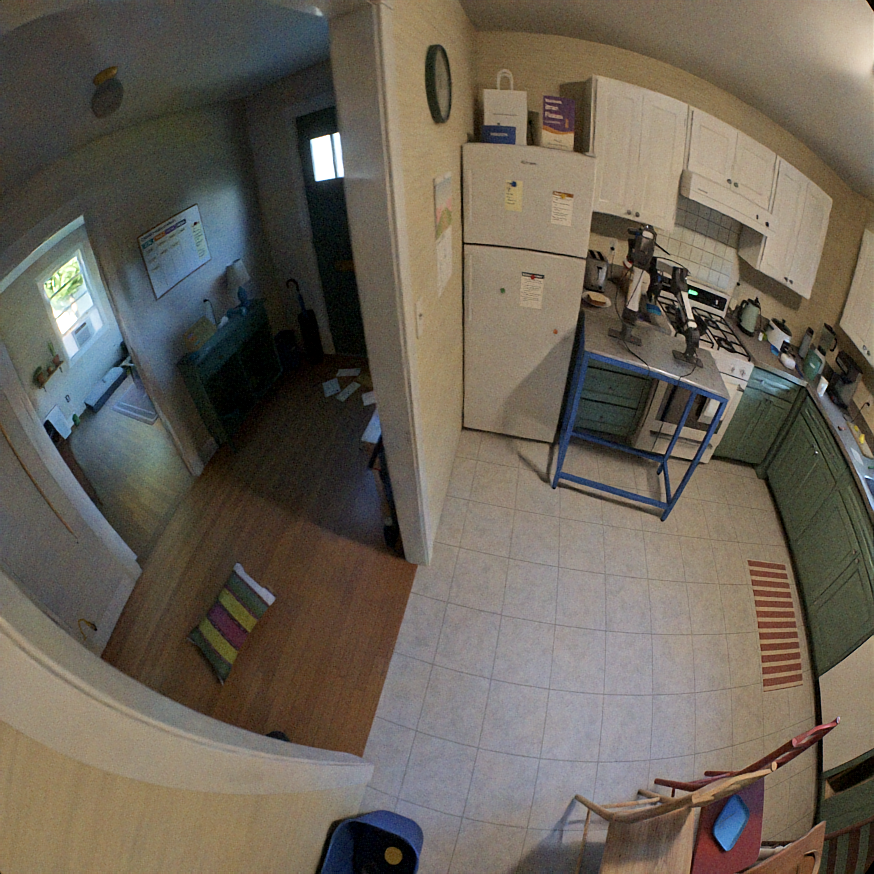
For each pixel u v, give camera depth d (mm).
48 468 972
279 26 879
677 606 1468
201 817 255
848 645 545
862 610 508
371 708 1330
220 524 2033
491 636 1543
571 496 2060
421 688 1394
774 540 1539
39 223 633
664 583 1577
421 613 1648
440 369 1550
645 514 1902
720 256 1667
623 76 1261
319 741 1209
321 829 660
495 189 1454
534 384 2081
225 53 909
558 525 1931
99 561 1359
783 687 890
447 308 1539
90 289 3140
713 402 1675
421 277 1091
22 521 759
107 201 1083
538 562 1788
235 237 2335
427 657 1494
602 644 1432
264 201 2470
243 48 953
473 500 2101
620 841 559
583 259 1540
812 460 1247
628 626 1465
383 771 1131
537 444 2377
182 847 194
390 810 1009
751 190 1102
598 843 785
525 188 1406
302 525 2031
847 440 913
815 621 922
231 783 326
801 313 1486
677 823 523
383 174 701
